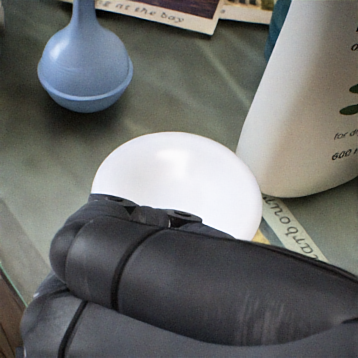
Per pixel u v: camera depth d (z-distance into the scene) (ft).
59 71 0.993
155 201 0.712
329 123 0.908
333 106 0.874
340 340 0.255
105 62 0.998
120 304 0.302
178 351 0.286
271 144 0.962
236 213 0.703
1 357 3.449
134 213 0.427
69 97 1.021
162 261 0.292
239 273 0.279
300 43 0.798
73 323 0.314
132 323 0.301
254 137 0.986
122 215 0.397
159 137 0.744
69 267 0.312
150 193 0.716
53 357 0.315
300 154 0.965
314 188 1.068
